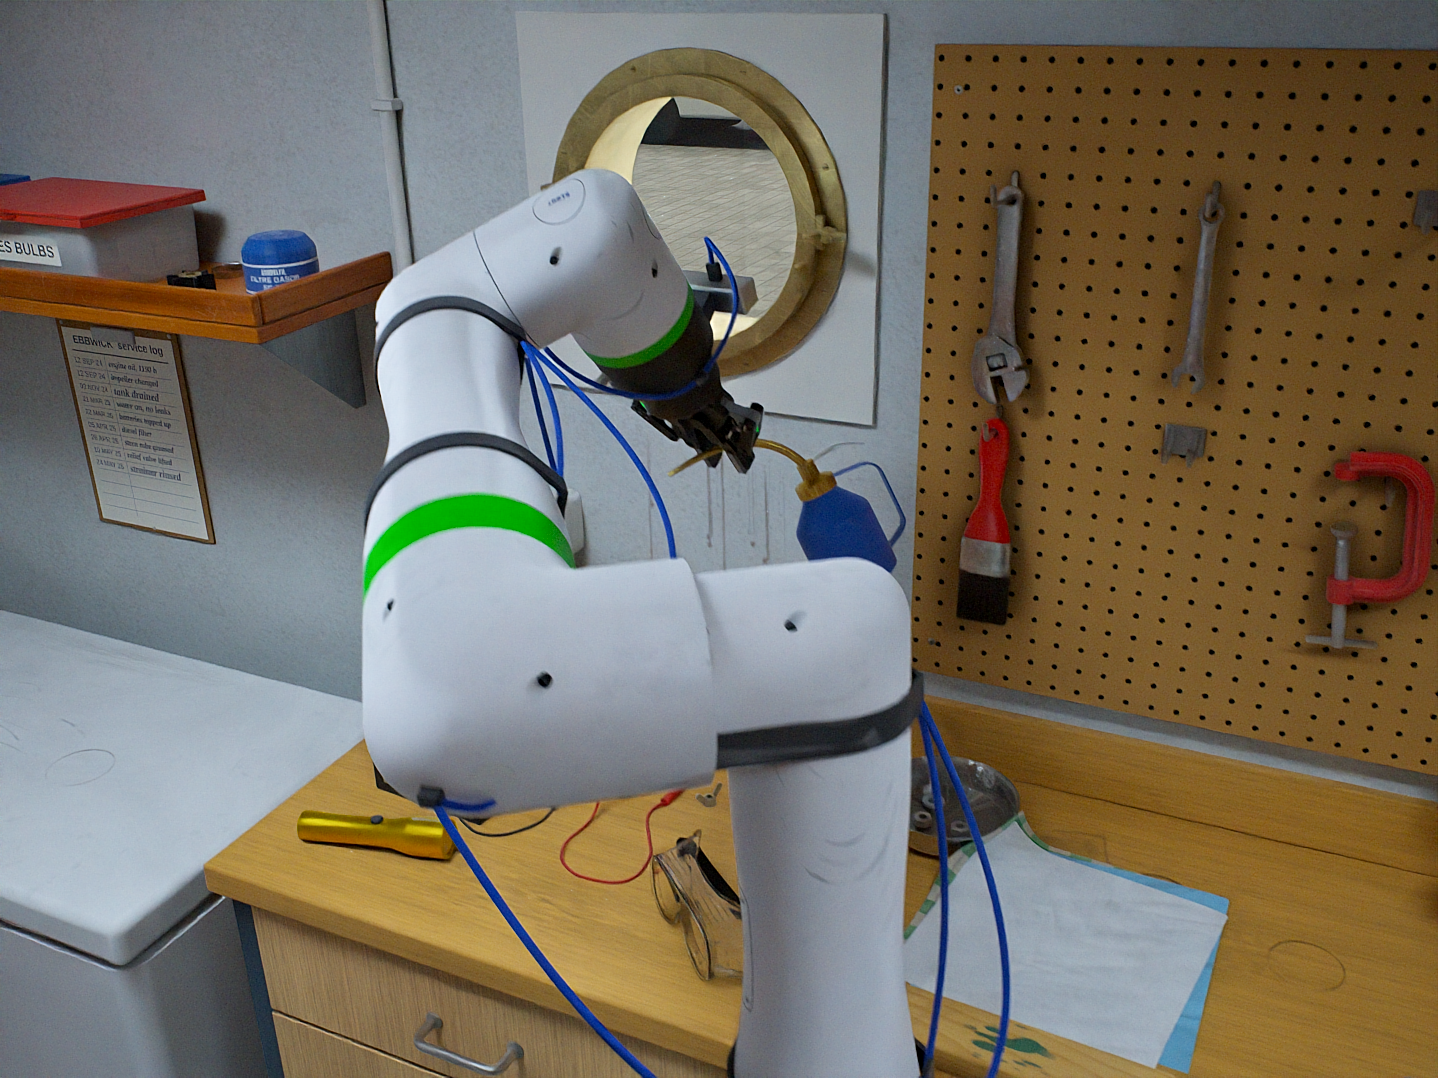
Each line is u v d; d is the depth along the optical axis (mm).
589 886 1366
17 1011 1574
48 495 2093
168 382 1877
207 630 2050
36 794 1639
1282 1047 1152
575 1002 638
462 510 751
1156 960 1246
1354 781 1365
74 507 2077
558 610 683
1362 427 1214
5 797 1635
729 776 763
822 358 1433
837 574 727
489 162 1528
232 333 1467
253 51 1611
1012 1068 1105
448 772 662
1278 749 1387
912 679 769
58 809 1610
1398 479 1217
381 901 1352
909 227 1347
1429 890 1333
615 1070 1266
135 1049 1493
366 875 1390
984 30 1247
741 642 694
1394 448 1209
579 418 1607
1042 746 1486
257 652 2020
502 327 988
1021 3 1225
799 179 1344
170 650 2107
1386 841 1357
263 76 1618
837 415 1451
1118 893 1332
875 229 1355
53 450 2047
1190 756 1415
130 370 1900
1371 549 1250
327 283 1538
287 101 1617
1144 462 1311
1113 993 1209
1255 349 1228
